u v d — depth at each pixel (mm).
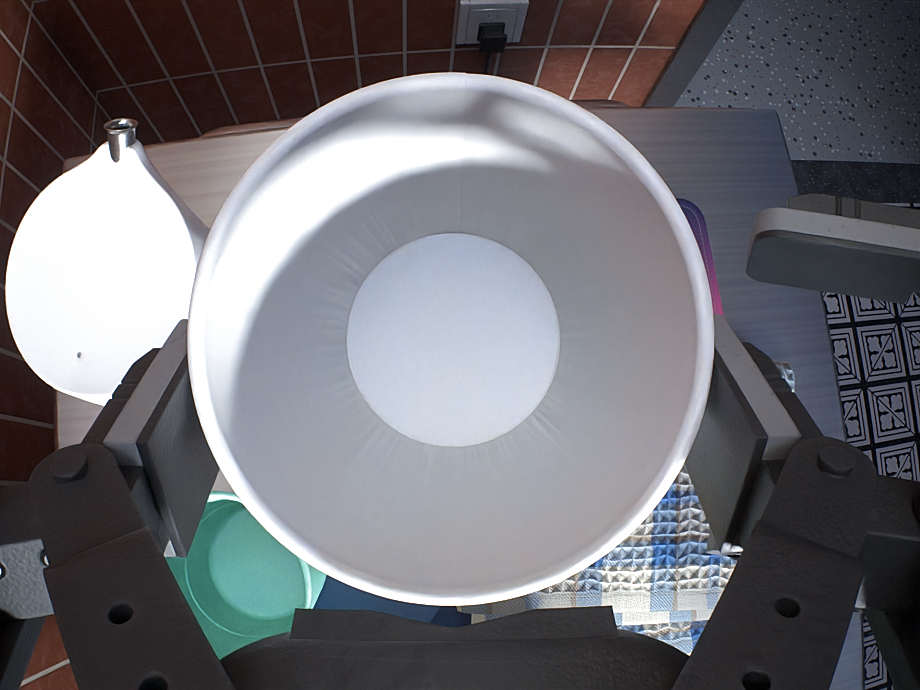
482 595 99
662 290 110
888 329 1539
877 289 130
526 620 63
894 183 1620
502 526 122
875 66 1692
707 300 98
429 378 183
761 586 56
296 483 114
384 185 134
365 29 822
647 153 403
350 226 144
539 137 109
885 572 76
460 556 112
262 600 338
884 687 1374
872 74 1685
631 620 343
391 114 105
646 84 1014
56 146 728
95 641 51
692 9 822
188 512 97
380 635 61
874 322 1540
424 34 847
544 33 867
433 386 183
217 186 383
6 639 75
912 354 1532
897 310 1551
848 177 1610
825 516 70
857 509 71
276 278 125
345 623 62
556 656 58
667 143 406
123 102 890
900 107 1672
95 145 848
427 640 61
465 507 136
